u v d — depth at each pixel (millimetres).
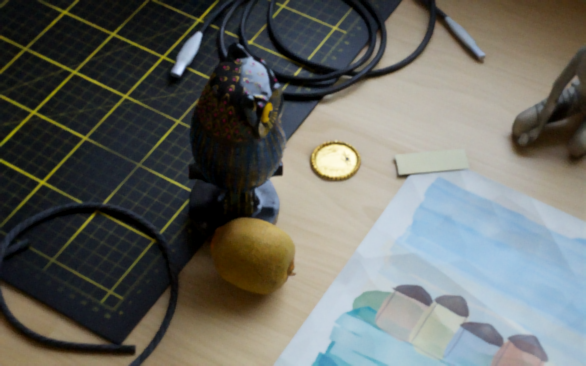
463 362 755
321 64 916
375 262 805
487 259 806
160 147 870
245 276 765
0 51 935
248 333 772
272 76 725
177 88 909
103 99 902
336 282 795
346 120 891
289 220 831
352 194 845
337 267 805
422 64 928
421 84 914
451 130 884
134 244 814
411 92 909
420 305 783
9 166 859
